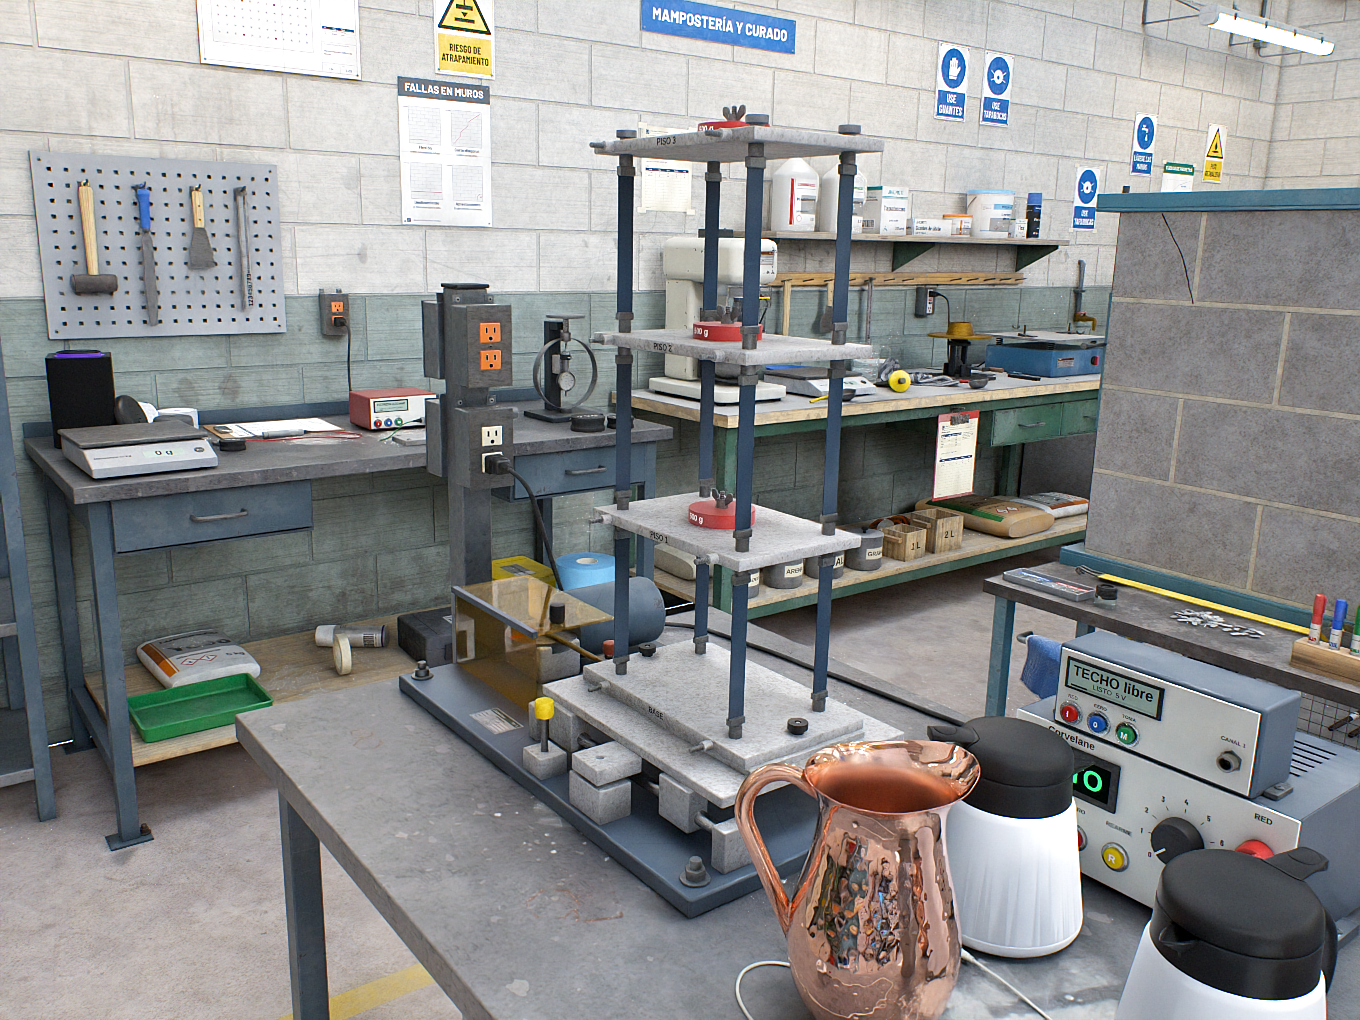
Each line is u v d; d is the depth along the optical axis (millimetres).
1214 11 4908
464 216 3436
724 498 1212
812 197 4036
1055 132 5113
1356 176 5968
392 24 3194
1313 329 2201
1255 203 2254
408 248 3352
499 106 3440
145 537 2423
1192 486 2440
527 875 1089
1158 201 2416
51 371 2648
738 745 1127
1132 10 5285
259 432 2956
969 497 4823
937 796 870
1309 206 2174
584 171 3669
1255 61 6040
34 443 2764
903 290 4705
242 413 3139
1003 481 5288
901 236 4273
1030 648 2445
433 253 3403
